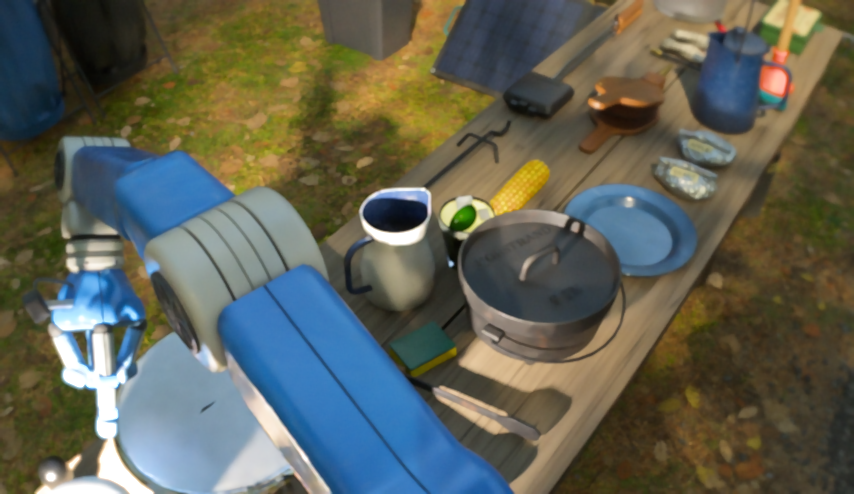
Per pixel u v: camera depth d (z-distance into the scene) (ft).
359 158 8.934
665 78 5.017
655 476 5.967
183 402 2.865
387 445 1.375
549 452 3.284
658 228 4.144
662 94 4.805
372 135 9.220
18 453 6.522
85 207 2.229
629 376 3.513
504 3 9.641
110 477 3.343
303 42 10.889
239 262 1.509
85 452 3.438
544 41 9.338
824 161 8.495
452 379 3.577
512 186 4.234
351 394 1.417
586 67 5.311
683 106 4.941
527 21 9.469
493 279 3.437
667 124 4.807
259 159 9.048
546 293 3.355
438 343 3.621
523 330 3.235
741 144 4.639
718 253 7.558
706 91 4.645
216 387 2.901
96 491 2.432
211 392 2.887
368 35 10.241
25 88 8.762
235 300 1.509
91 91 9.753
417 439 1.386
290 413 1.398
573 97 5.055
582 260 3.481
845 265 7.343
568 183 4.453
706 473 5.935
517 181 4.262
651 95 4.732
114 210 1.878
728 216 4.194
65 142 2.398
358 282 4.027
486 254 3.525
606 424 6.332
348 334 1.477
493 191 4.441
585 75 5.238
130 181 1.783
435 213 4.344
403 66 10.254
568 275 3.418
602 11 9.011
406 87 9.898
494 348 3.490
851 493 5.657
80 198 2.271
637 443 6.187
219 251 1.503
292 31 11.163
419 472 1.350
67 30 9.315
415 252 3.639
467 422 3.417
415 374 3.578
